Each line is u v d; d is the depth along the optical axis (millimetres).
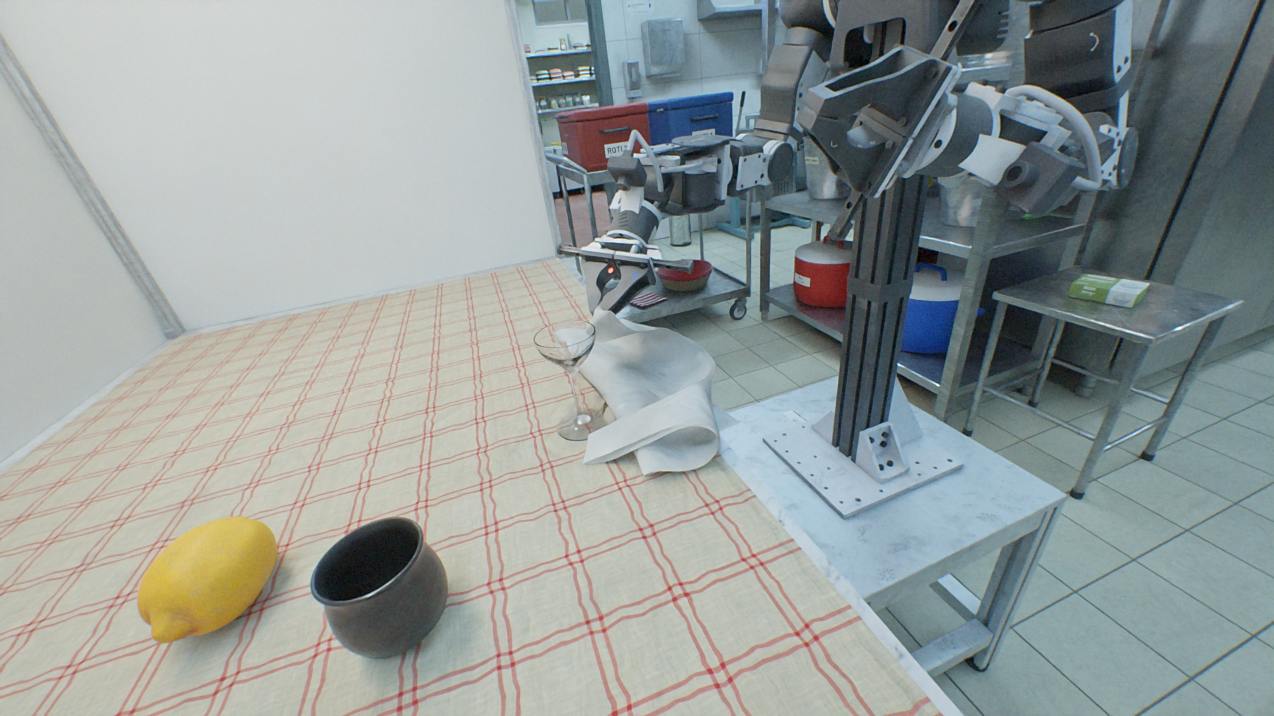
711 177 630
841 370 781
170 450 595
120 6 793
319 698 307
